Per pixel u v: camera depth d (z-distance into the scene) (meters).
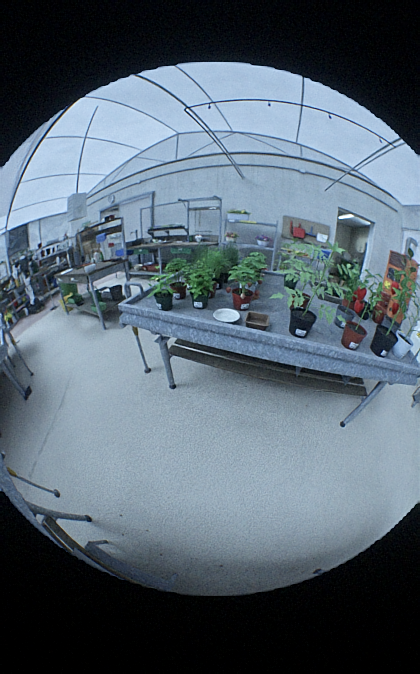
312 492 0.538
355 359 0.544
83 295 2.433
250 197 2.632
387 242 1.864
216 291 1.108
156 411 1.083
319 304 1.030
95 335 1.809
